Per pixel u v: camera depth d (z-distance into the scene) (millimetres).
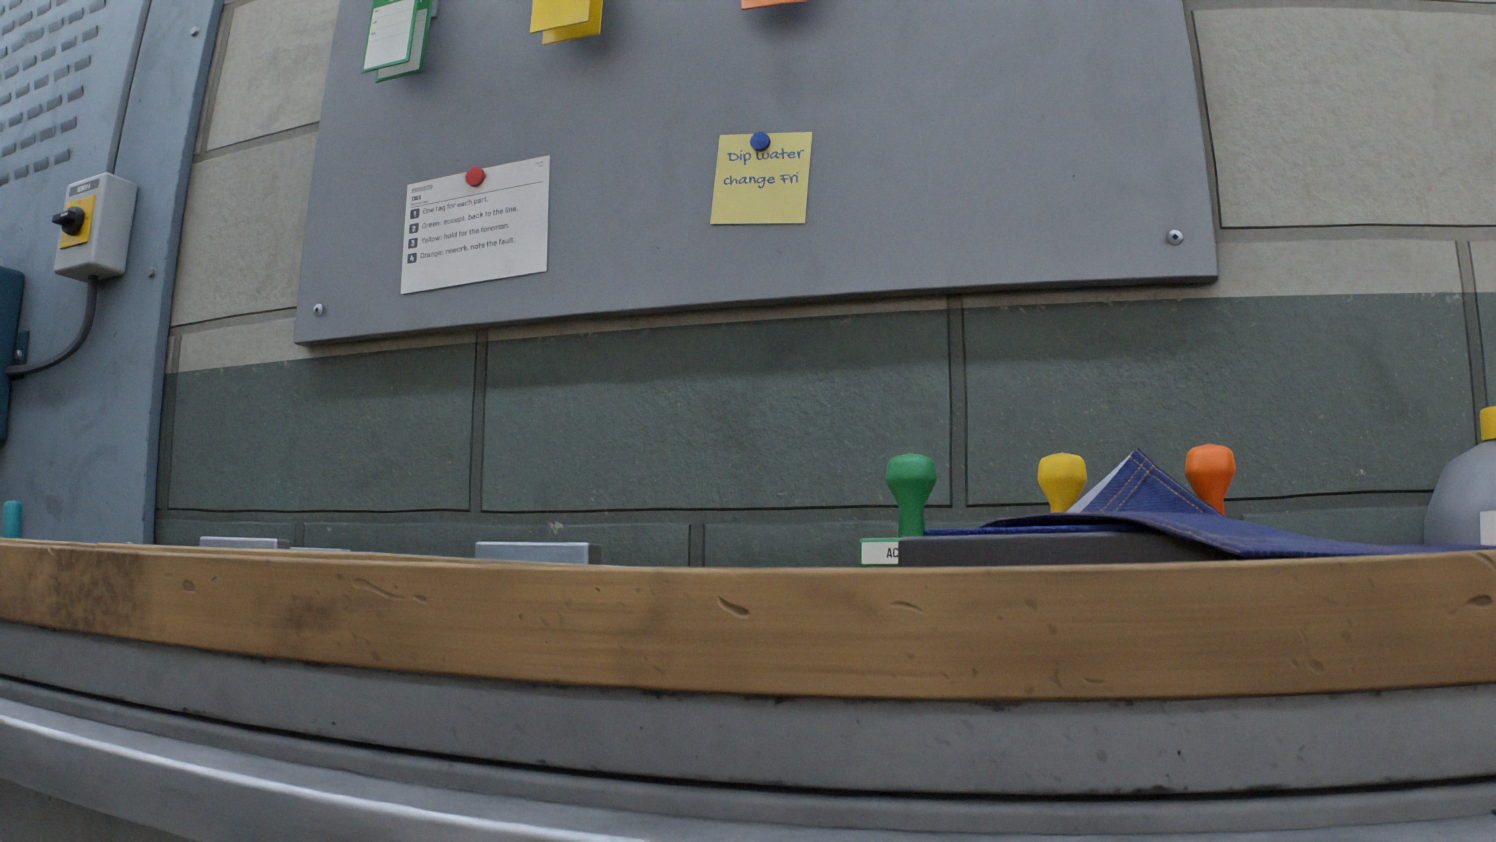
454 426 937
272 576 301
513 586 274
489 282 918
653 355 884
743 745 255
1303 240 732
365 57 934
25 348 1136
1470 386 678
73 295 1118
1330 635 212
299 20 1075
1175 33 757
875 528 811
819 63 847
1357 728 210
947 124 807
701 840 230
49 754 295
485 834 240
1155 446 752
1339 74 732
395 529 945
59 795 291
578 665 266
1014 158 788
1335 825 209
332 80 1014
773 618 252
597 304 881
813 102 844
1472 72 695
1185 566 224
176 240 1080
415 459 946
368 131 987
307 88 1053
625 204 885
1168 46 758
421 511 938
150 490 1043
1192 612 222
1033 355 789
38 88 1217
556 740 270
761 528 838
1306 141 737
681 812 257
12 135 1224
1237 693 217
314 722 295
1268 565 218
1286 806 213
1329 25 738
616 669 263
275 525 992
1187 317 755
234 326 1042
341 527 965
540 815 250
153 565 318
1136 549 330
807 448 835
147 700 319
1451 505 558
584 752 267
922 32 822
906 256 805
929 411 808
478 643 276
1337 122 730
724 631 255
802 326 848
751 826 245
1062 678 230
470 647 276
